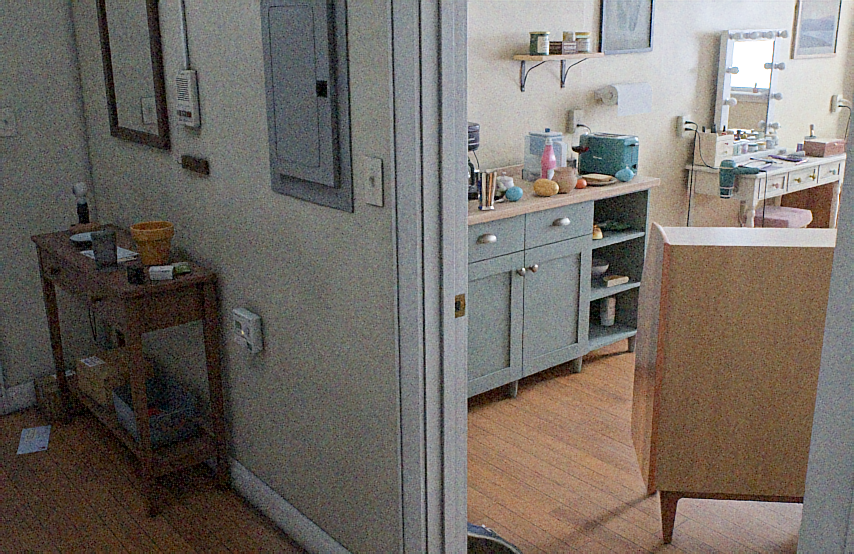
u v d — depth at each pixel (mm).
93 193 3717
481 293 3433
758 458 2541
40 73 3485
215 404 2940
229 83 2549
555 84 4211
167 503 2962
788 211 5177
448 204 1955
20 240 3571
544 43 3897
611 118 4527
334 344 2349
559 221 3598
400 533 2215
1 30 3364
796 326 2419
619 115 4356
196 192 2877
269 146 2417
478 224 3332
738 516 2830
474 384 3506
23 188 3536
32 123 3506
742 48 5004
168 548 2709
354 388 2309
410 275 1983
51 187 3604
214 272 2830
